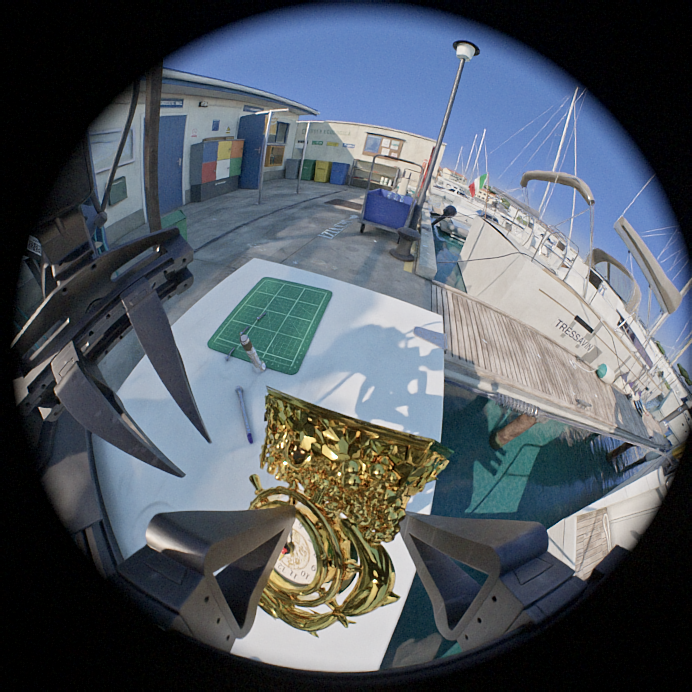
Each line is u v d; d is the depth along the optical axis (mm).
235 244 1772
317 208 3007
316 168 5265
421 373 389
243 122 2688
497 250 3003
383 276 1773
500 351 1436
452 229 6988
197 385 281
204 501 176
